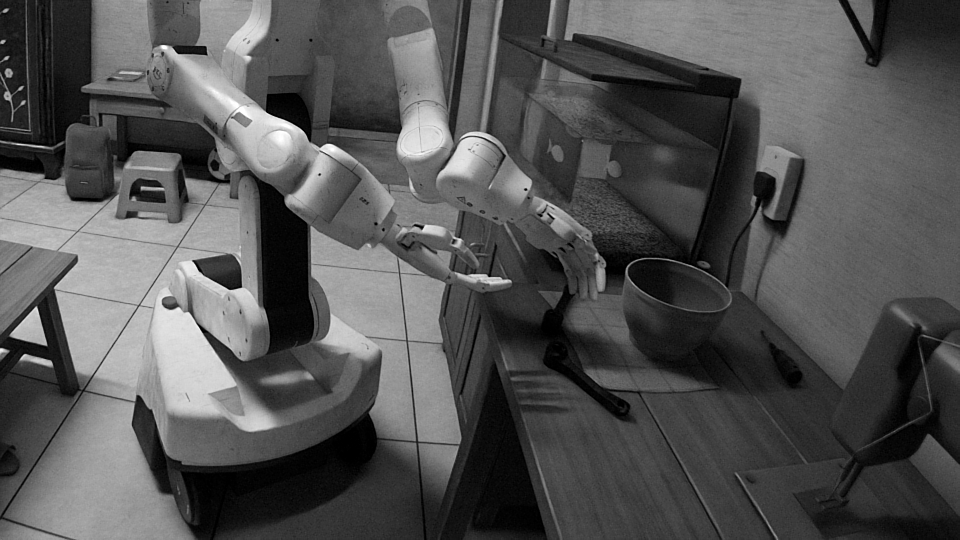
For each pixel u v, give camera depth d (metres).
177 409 1.094
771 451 0.507
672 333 0.667
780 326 0.769
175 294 1.486
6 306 1.305
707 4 1.106
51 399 1.539
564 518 0.466
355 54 4.544
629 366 0.697
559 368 0.694
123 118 3.532
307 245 1.203
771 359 0.680
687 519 0.441
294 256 1.188
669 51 1.270
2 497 1.171
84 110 3.532
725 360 0.692
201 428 1.093
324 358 1.289
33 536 1.081
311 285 1.225
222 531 1.167
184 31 0.971
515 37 1.526
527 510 1.225
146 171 2.767
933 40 0.511
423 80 0.955
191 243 2.602
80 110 3.476
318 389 1.287
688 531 0.426
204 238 2.661
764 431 0.541
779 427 0.544
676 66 1.012
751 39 0.944
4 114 3.185
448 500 0.986
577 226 0.736
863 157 0.637
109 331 1.902
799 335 0.718
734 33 1.002
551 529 0.466
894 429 0.331
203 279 1.415
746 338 0.740
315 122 1.164
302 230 1.193
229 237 2.689
